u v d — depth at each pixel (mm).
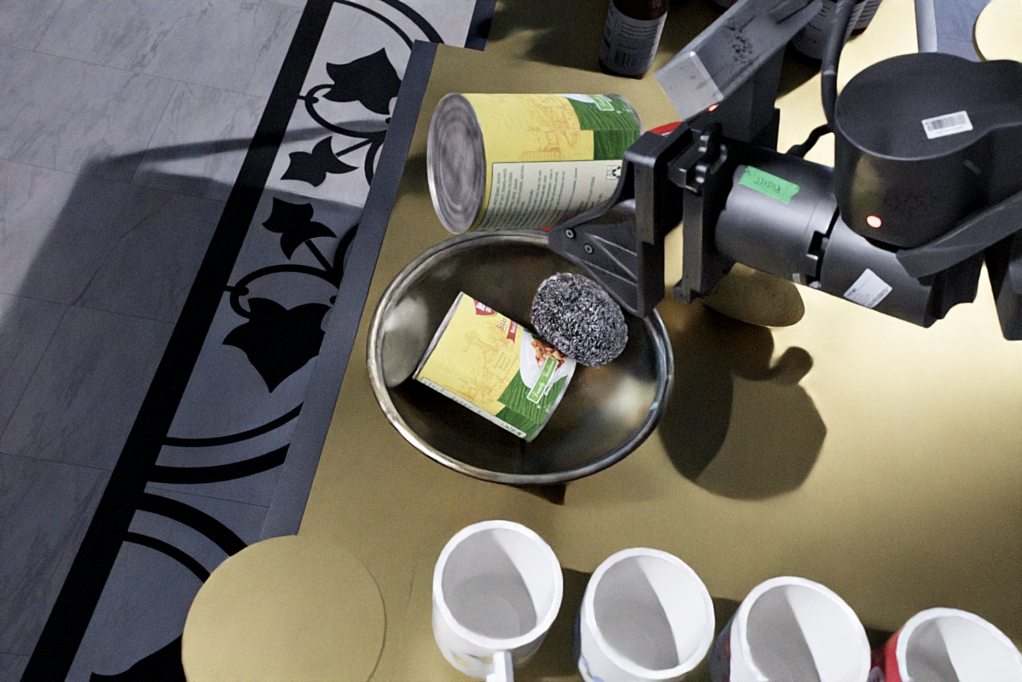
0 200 2190
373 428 799
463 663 422
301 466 775
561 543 763
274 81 2471
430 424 774
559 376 754
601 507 782
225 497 1875
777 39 447
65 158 2271
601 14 1269
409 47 2589
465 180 551
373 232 906
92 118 2343
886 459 834
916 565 785
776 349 882
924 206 402
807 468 821
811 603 431
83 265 2122
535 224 567
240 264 2165
